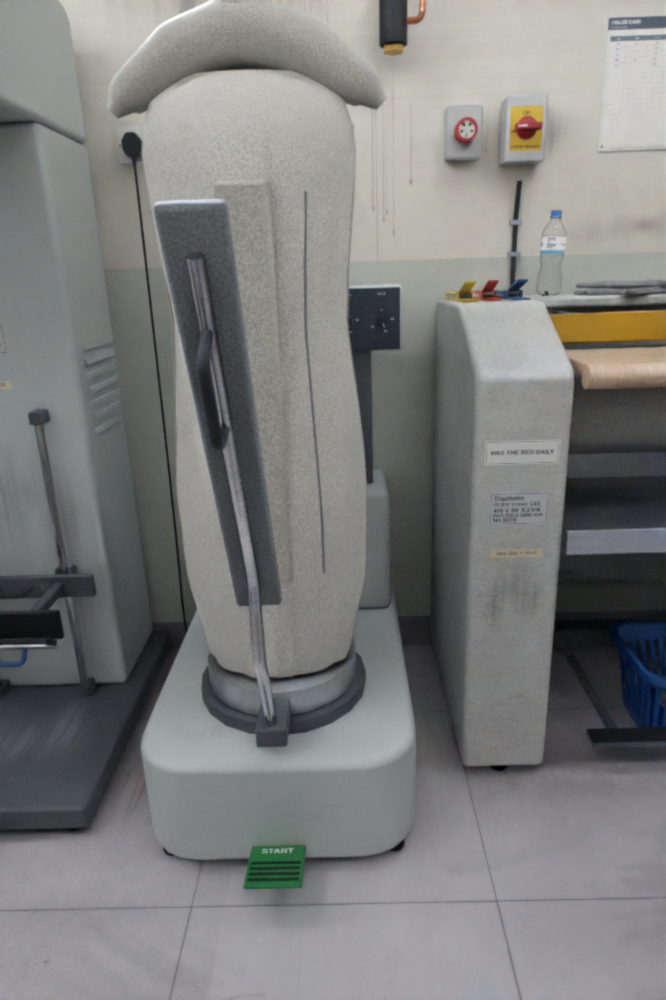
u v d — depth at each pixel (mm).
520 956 1207
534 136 1682
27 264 1529
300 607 1359
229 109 1108
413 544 2117
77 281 1623
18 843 1484
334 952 1225
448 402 1661
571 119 1731
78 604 1810
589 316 1541
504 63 1691
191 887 1364
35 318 1568
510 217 1808
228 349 825
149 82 1139
